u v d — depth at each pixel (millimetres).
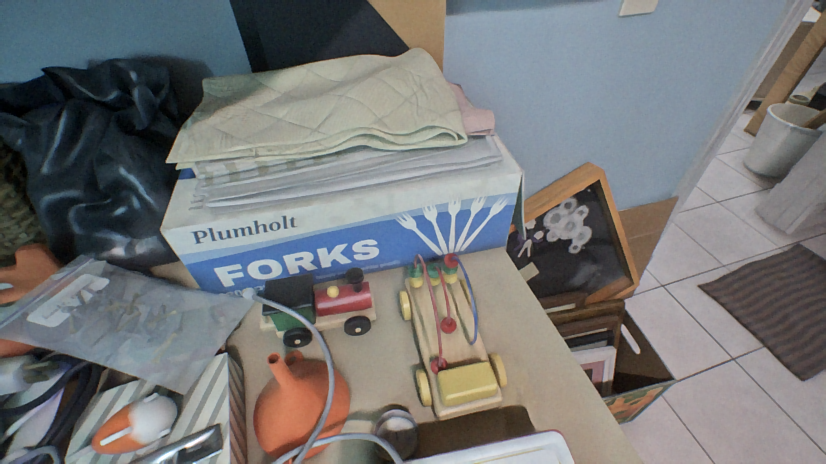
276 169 335
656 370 957
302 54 455
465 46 617
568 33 662
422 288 404
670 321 1327
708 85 868
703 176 1939
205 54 507
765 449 1039
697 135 982
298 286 363
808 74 2880
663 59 772
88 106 406
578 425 331
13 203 419
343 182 368
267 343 386
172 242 348
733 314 1335
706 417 1098
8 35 432
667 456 1026
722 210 1750
